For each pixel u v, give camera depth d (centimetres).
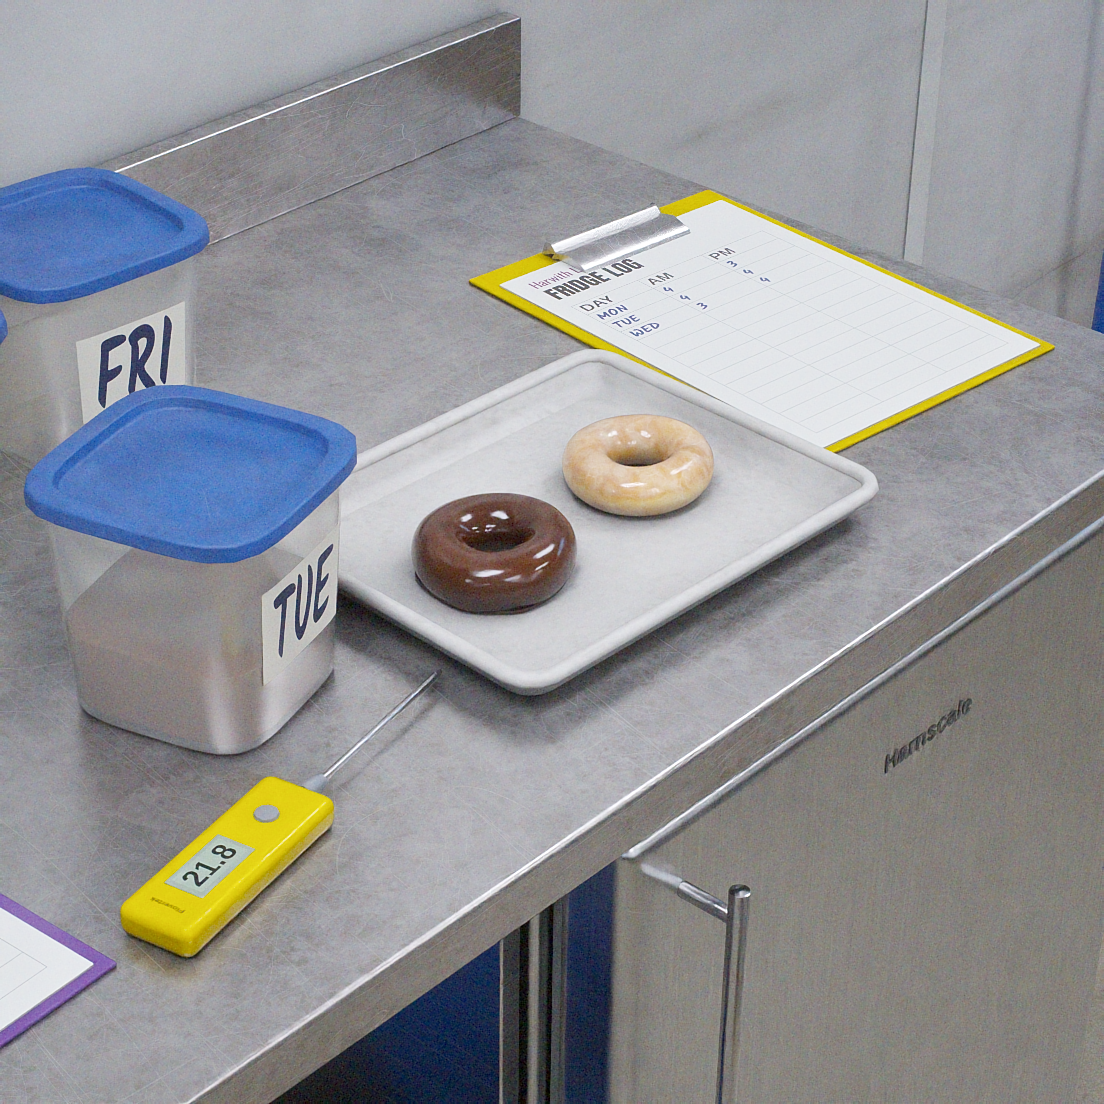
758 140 230.9
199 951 119.6
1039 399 164.9
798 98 233.1
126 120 174.5
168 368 155.2
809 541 150.2
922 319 173.0
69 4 167.3
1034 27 259.6
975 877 168.8
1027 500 154.4
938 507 153.6
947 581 147.1
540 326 172.3
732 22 221.5
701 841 139.9
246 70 181.1
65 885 123.5
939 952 168.9
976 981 175.3
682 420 160.4
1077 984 189.6
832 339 170.4
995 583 151.6
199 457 131.7
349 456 130.9
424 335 171.0
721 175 228.6
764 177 233.7
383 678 138.1
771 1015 154.0
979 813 165.6
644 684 138.0
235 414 135.2
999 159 264.1
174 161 176.4
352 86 186.7
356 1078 157.9
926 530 151.4
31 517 151.3
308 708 135.7
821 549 149.5
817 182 240.5
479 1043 147.2
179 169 177.0
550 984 146.3
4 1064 113.3
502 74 198.5
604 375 164.2
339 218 185.9
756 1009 152.2
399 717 135.2
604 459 151.5
